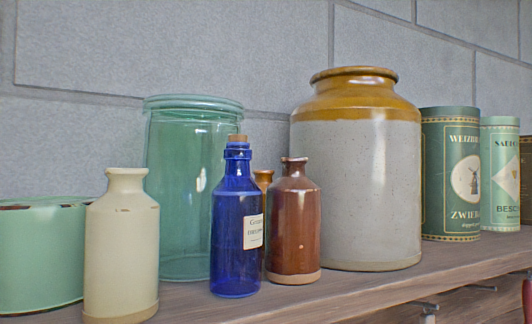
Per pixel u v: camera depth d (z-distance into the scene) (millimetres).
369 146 337
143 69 388
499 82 786
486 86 758
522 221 647
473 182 491
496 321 721
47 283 239
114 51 373
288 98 488
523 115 842
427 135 499
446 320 632
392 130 341
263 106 467
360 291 288
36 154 337
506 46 805
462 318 658
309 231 300
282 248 297
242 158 450
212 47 431
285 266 295
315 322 263
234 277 318
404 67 618
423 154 502
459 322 653
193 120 418
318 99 365
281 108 482
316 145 355
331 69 376
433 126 494
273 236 302
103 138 367
